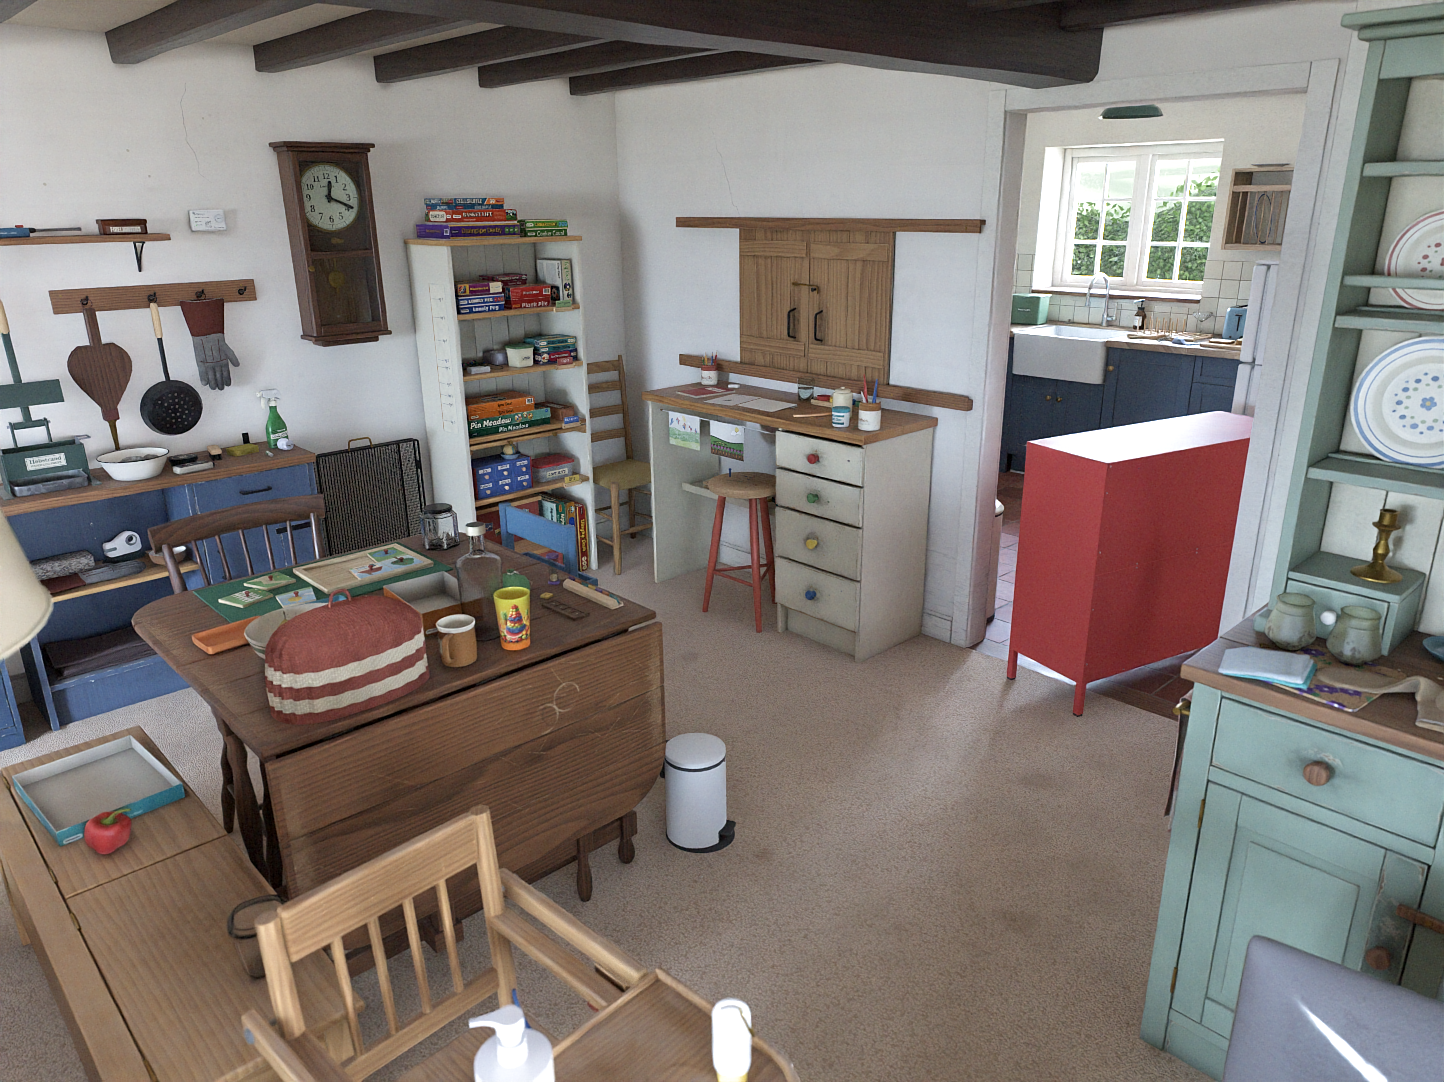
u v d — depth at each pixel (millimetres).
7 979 2345
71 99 3346
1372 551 1930
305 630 1952
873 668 3837
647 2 1951
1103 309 6378
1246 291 5746
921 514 3937
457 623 2235
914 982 2305
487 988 1441
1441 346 1837
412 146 4163
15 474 3280
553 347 4473
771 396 4284
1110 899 2569
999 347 3662
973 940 2432
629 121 4735
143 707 3601
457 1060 1402
